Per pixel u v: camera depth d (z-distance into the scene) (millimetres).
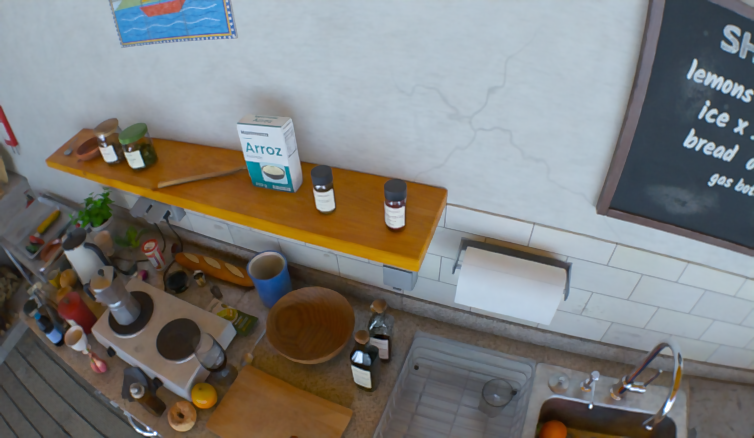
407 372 1083
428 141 831
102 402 1876
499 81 682
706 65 463
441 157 845
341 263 1212
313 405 1005
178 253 1424
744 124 479
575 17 544
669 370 952
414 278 1074
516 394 997
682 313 817
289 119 821
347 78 801
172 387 1015
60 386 1923
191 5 789
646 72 524
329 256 1212
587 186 743
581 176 735
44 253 1591
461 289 888
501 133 751
